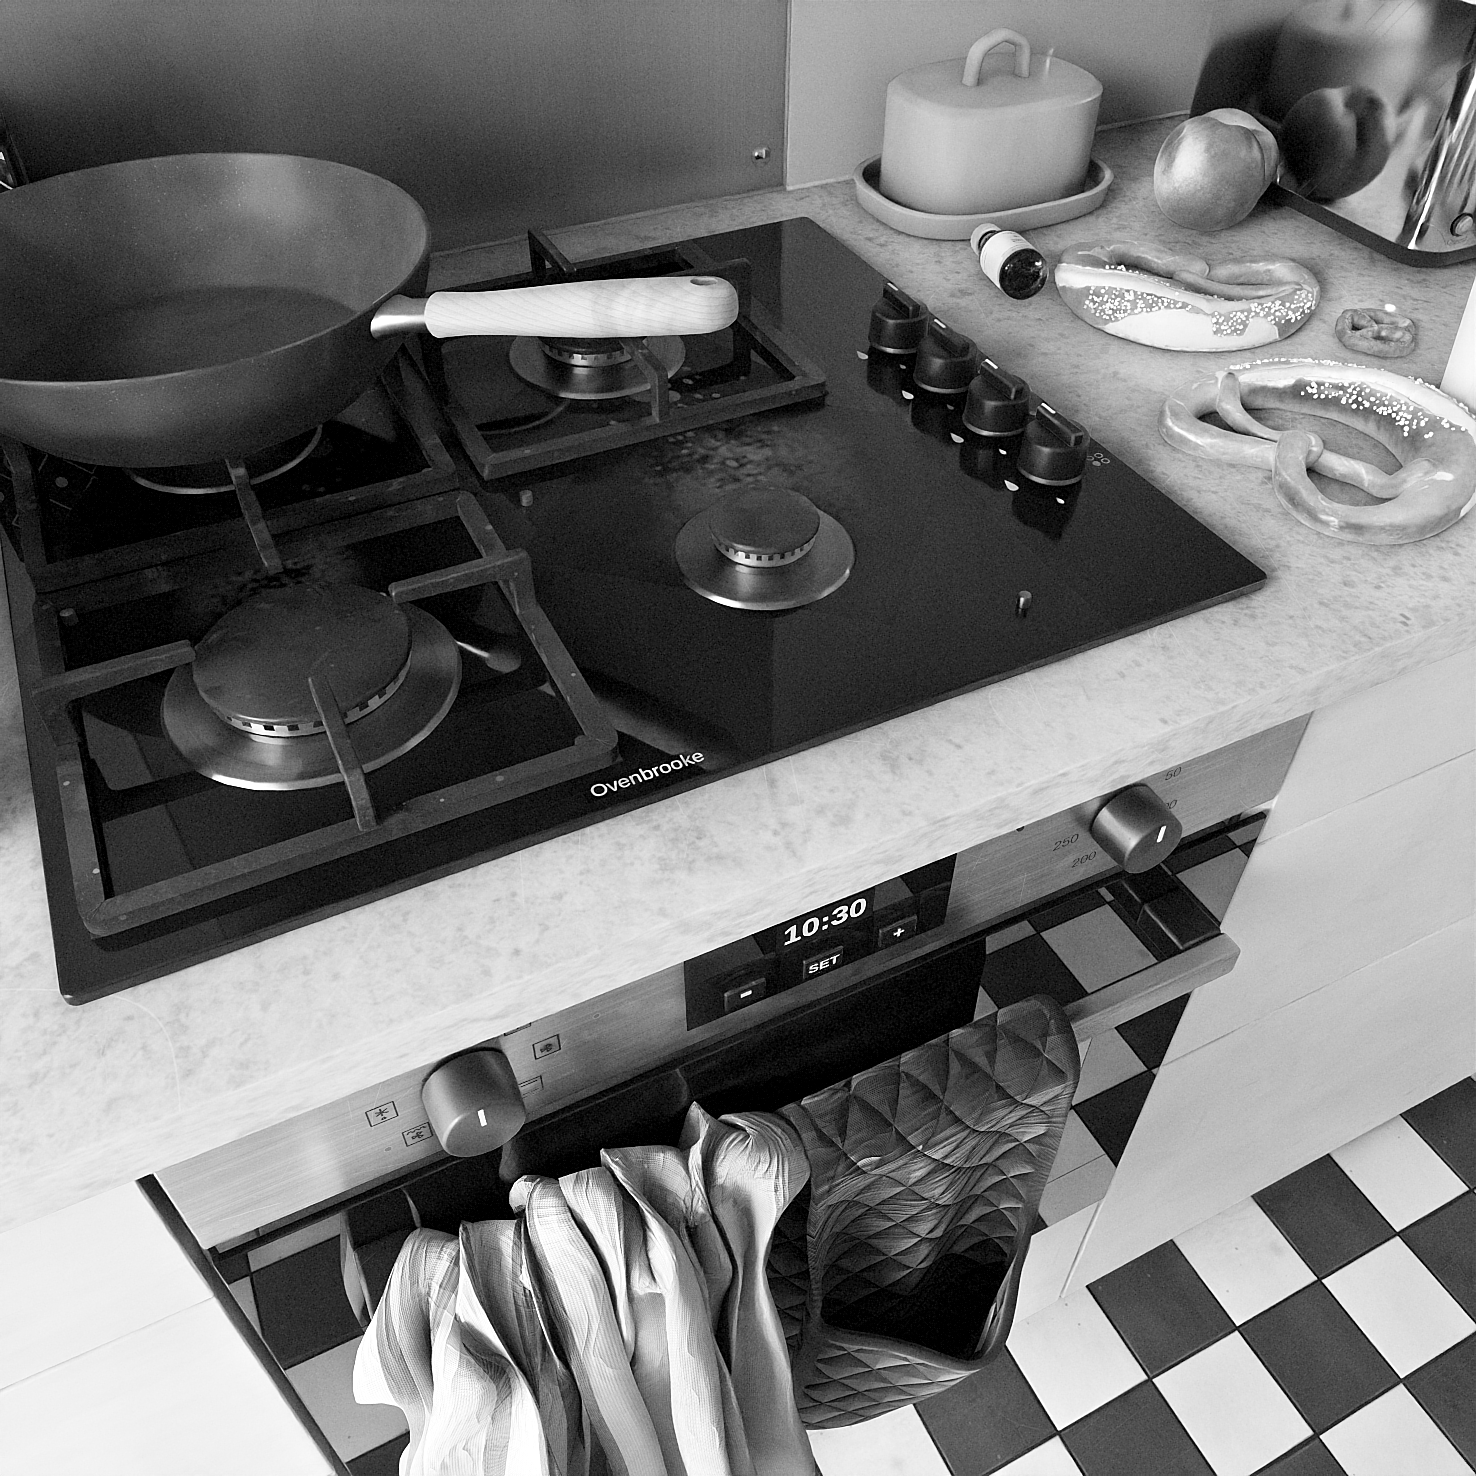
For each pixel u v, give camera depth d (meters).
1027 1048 0.663
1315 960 0.952
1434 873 0.948
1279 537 0.707
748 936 0.580
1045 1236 1.085
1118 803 0.647
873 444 0.759
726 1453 0.647
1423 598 0.668
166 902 0.502
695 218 1.010
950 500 0.717
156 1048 0.474
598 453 0.750
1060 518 0.705
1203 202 0.952
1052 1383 1.240
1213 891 0.780
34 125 0.795
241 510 0.708
